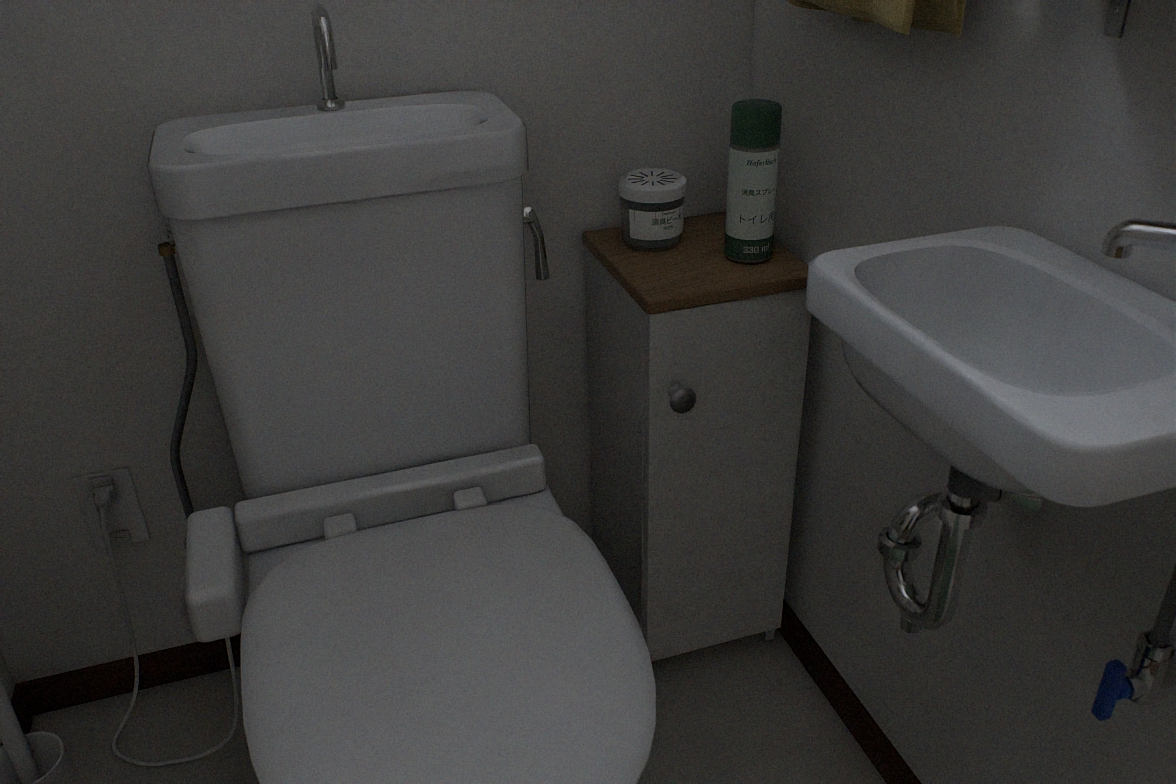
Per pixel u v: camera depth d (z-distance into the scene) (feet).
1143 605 2.711
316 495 3.718
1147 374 2.333
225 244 3.266
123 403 4.129
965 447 2.250
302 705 2.846
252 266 3.331
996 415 2.043
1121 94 2.481
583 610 3.164
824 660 4.627
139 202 3.777
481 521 3.574
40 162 3.605
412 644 3.038
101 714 4.678
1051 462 1.923
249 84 3.704
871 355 2.458
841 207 3.819
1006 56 2.837
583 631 3.079
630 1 4.011
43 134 3.565
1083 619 2.945
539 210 4.314
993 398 2.053
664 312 3.801
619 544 4.773
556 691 2.865
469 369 3.794
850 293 2.517
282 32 3.657
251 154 3.191
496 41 3.917
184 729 4.589
